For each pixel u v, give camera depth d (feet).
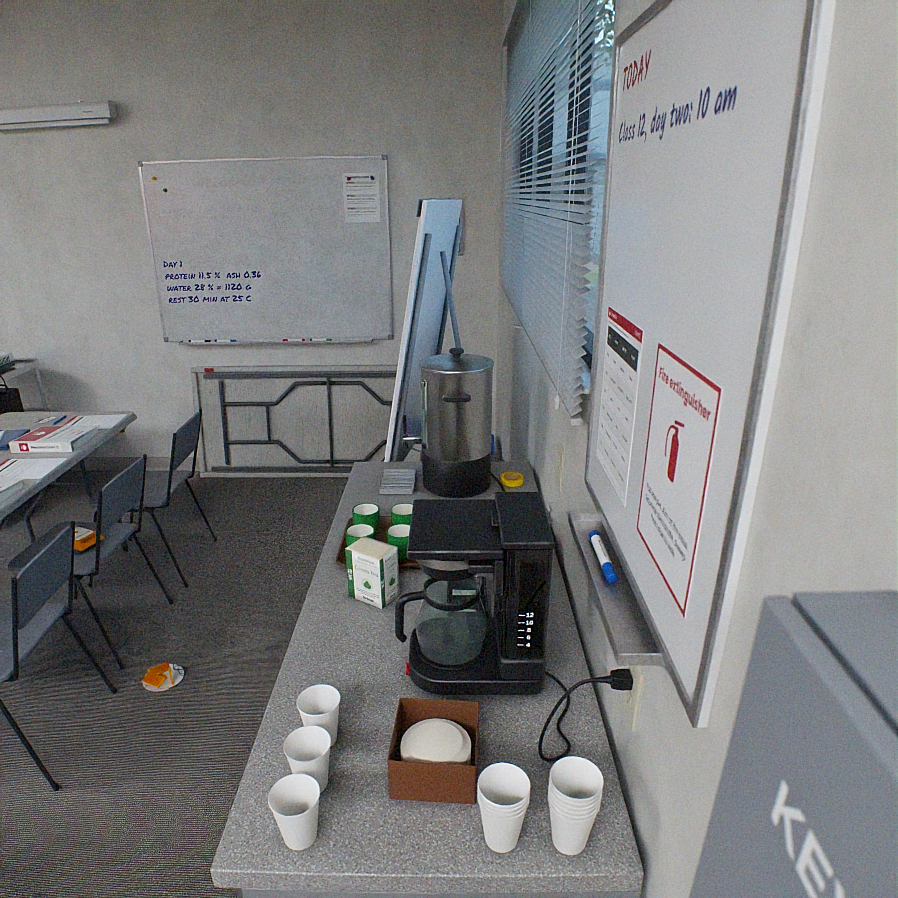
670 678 2.712
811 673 1.107
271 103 11.839
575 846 2.912
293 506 12.951
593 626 4.241
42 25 11.303
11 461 8.922
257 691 8.088
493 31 11.361
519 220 7.626
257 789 3.301
